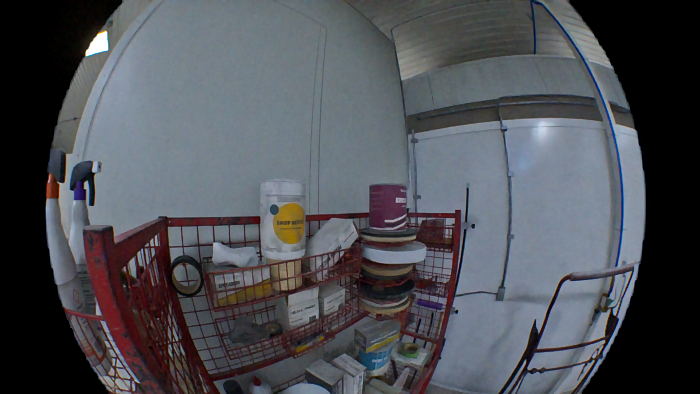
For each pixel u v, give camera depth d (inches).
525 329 30.74
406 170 61.78
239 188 24.20
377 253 27.25
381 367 26.66
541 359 21.02
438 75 69.77
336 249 24.57
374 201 30.41
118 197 10.68
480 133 46.05
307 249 24.79
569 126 22.26
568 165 25.05
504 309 38.19
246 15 20.01
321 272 22.70
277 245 18.47
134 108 10.82
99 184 7.86
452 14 46.92
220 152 21.85
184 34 12.94
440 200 56.60
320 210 35.12
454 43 66.60
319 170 34.95
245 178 24.84
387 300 29.08
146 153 13.70
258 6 21.06
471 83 59.28
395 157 56.26
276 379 25.20
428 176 59.47
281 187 18.46
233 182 23.51
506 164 40.93
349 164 40.96
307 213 32.99
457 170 52.36
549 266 29.37
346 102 40.39
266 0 21.80
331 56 36.66
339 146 38.75
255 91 24.81
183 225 14.84
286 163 29.86
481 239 46.71
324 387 17.82
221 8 15.71
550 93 32.51
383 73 53.93
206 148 20.28
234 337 14.76
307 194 33.00
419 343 57.66
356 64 43.47
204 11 13.53
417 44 75.71
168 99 14.79
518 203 38.59
